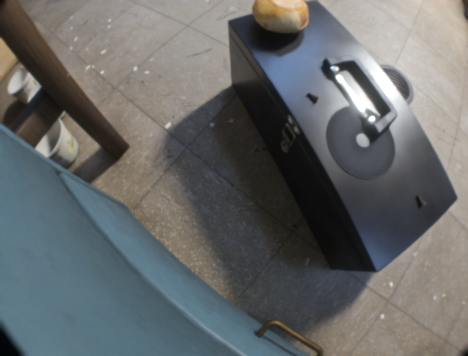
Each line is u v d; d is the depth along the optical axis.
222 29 0.757
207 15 0.784
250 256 0.543
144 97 0.675
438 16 0.868
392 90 0.421
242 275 0.529
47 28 0.838
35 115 0.330
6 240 0.083
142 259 0.279
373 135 0.389
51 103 0.350
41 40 0.254
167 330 0.157
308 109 0.404
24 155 0.192
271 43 0.451
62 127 0.532
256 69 0.455
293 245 0.549
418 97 0.682
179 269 0.385
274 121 0.491
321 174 0.388
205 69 0.702
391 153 0.379
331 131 0.390
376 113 0.403
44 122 0.357
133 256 0.261
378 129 0.375
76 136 0.640
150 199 0.583
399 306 0.488
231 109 0.658
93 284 0.135
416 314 0.475
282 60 0.437
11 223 0.099
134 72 0.706
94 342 0.084
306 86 0.418
